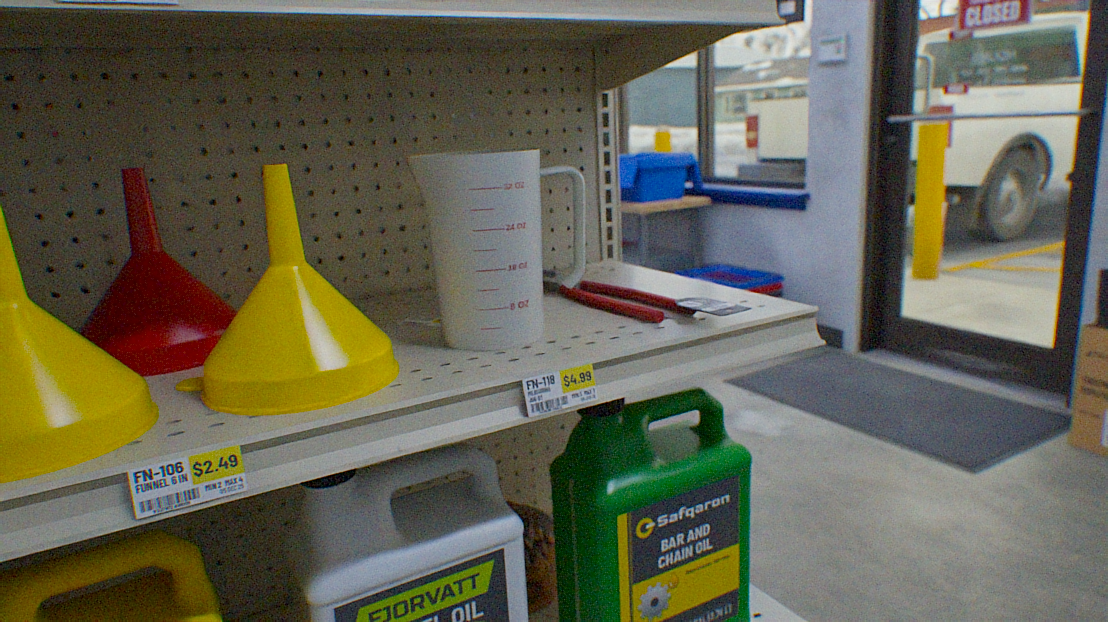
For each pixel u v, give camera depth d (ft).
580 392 2.002
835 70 11.463
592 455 2.346
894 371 11.005
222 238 2.648
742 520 2.572
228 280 2.682
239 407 1.771
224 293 2.683
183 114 2.519
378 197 2.895
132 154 2.468
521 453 3.432
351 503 2.005
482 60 3.003
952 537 6.779
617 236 3.458
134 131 2.459
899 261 11.485
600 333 2.278
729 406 10.089
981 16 9.809
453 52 2.938
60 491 1.469
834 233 11.972
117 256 2.499
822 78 11.692
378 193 2.892
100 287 2.491
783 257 12.989
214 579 2.848
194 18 2.064
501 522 2.158
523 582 2.225
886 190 11.450
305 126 2.717
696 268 13.522
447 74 2.942
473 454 2.211
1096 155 8.738
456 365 2.045
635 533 2.345
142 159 2.484
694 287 2.821
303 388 1.761
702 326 2.294
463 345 2.169
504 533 2.150
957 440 8.670
